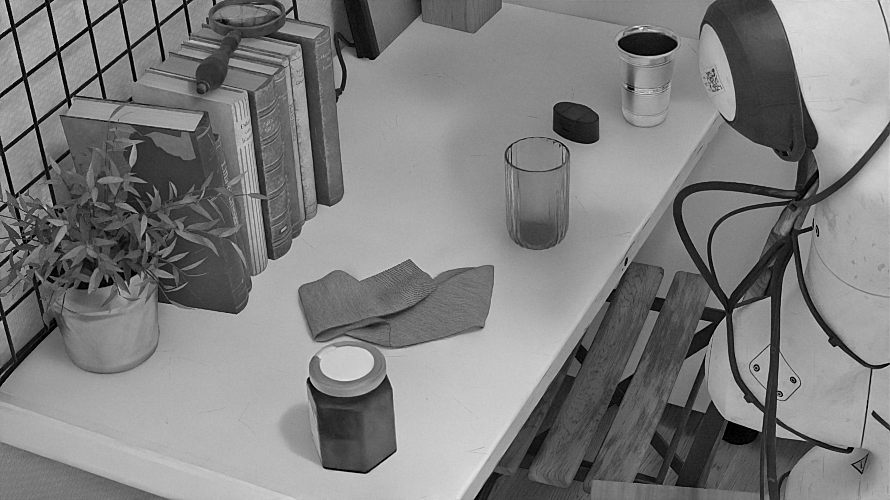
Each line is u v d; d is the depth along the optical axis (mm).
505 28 2143
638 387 1953
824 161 1156
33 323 1686
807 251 2209
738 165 2184
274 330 1672
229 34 1698
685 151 1900
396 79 2052
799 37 1108
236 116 1634
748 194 2201
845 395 1311
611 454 1859
